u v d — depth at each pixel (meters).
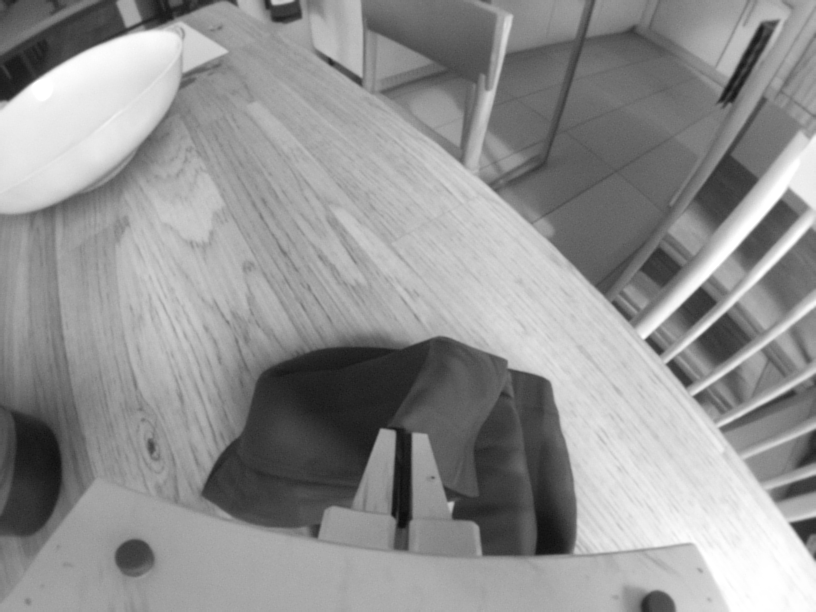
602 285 1.136
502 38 0.444
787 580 0.149
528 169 1.358
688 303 0.809
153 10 2.311
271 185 0.323
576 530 0.172
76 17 0.850
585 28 0.910
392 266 0.278
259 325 0.256
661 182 1.389
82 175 0.255
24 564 0.162
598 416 0.221
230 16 0.574
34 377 0.233
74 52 2.569
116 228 0.307
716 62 1.871
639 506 0.191
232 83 0.425
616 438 0.213
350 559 0.051
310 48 1.773
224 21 0.562
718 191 0.705
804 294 0.566
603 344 0.245
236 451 0.206
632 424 0.217
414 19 0.530
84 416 0.220
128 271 0.282
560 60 1.907
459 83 1.714
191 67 0.462
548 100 1.659
